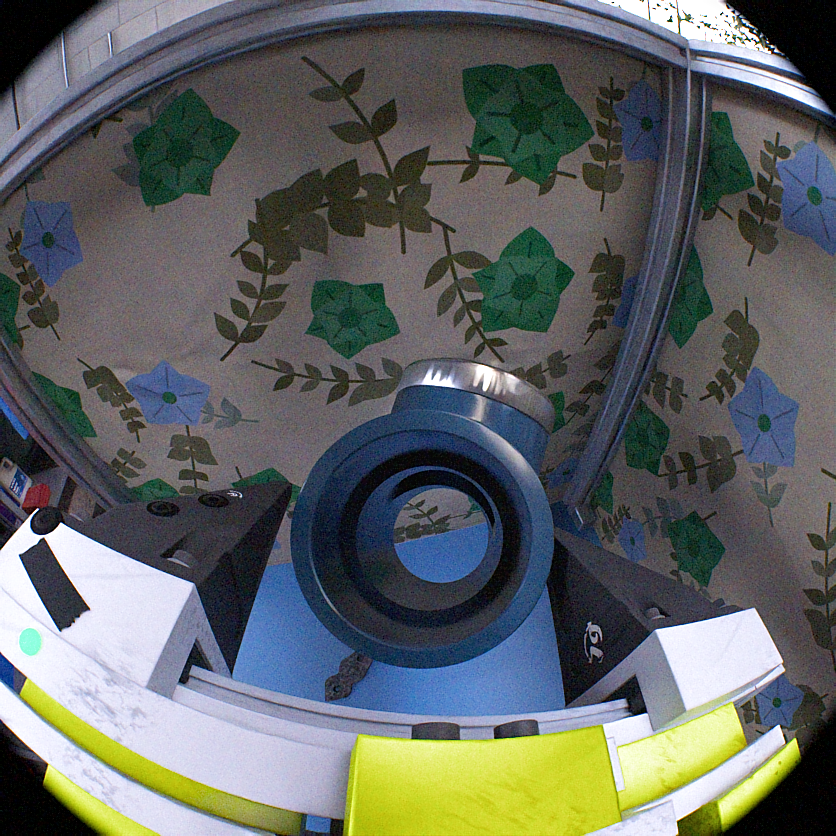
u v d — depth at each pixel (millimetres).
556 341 308
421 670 400
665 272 235
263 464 348
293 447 339
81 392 235
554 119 170
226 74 119
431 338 283
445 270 243
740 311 189
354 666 405
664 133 167
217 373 263
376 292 246
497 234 229
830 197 72
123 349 223
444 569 495
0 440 1263
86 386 233
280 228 198
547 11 95
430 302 259
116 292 192
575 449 444
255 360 263
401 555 516
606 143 182
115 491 313
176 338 232
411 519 482
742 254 169
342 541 134
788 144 83
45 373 209
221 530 71
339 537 131
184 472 334
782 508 168
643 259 254
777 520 173
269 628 448
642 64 130
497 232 227
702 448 263
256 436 319
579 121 170
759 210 137
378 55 131
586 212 222
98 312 196
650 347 302
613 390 358
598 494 479
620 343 325
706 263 210
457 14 100
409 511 466
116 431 275
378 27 117
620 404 348
